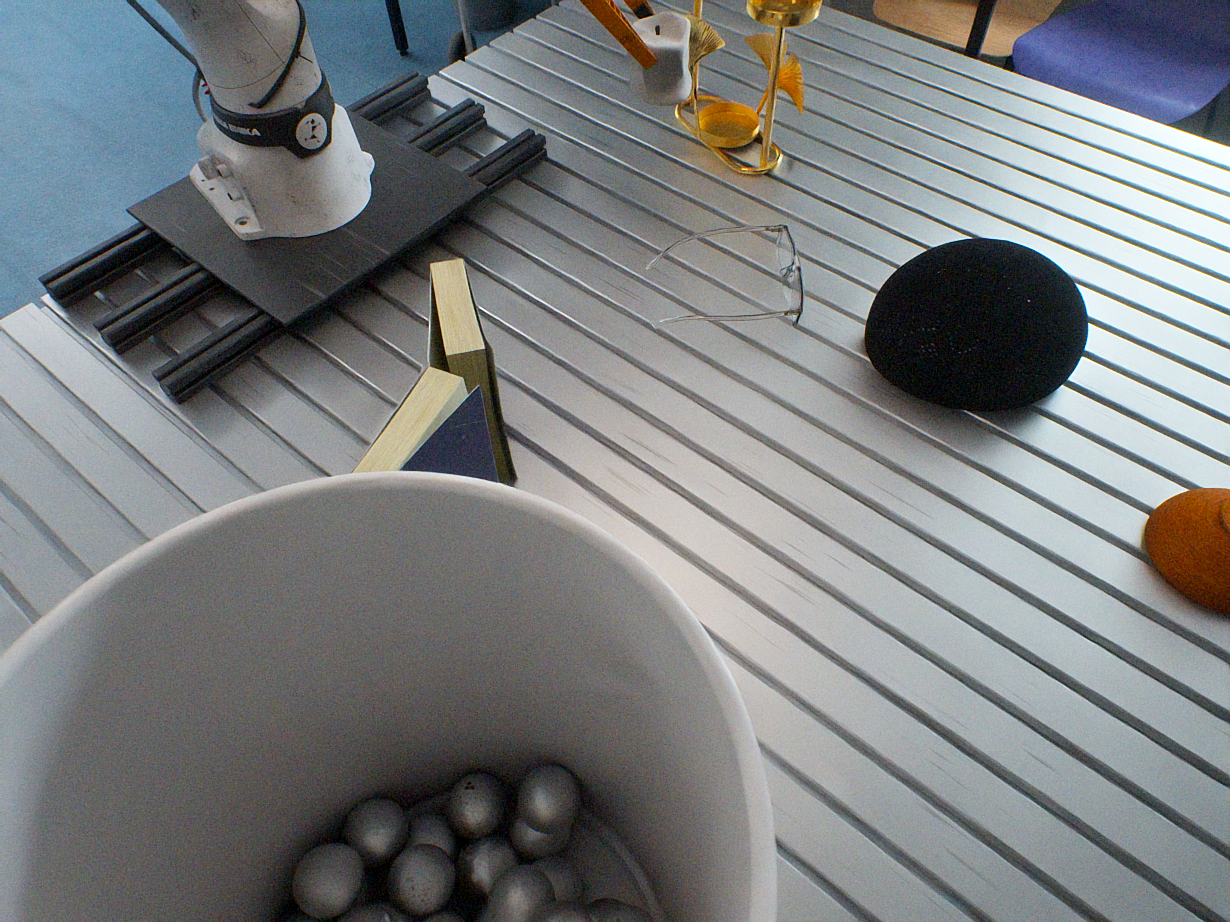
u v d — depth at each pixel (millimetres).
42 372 954
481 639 495
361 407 901
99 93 2819
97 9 3136
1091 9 2142
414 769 621
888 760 681
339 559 427
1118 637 737
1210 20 2057
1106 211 1062
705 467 848
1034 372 838
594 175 1124
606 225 1076
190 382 907
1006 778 682
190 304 982
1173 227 1044
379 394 923
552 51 1302
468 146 1166
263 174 952
